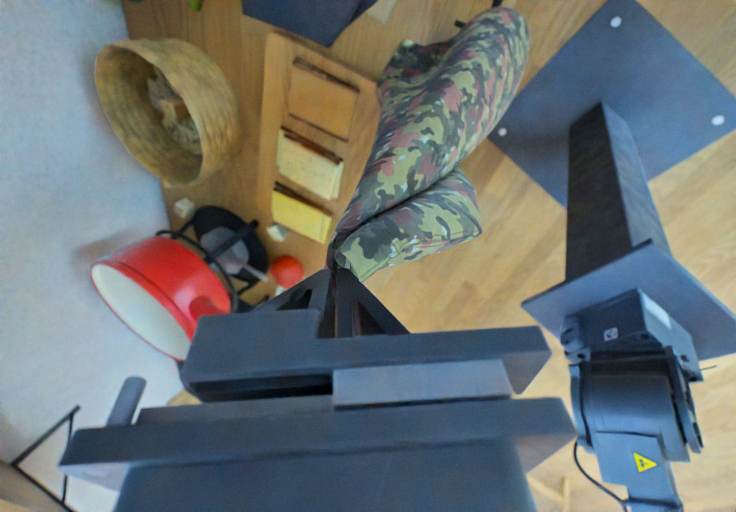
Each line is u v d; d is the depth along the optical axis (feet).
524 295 4.753
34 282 1.875
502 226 4.305
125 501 0.215
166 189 2.263
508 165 3.848
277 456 0.227
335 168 1.436
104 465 0.221
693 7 2.593
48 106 1.543
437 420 0.229
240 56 1.442
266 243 2.120
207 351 0.270
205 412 0.263
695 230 3.418
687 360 1.162
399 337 0.273
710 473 5.119
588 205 2.004
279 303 0.354
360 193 0.549
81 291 2.177
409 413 0.233
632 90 2.988
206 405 0.267
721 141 2.956
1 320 1.814
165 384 3.729
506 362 0.271
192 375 0.258
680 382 0.980
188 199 2.217
